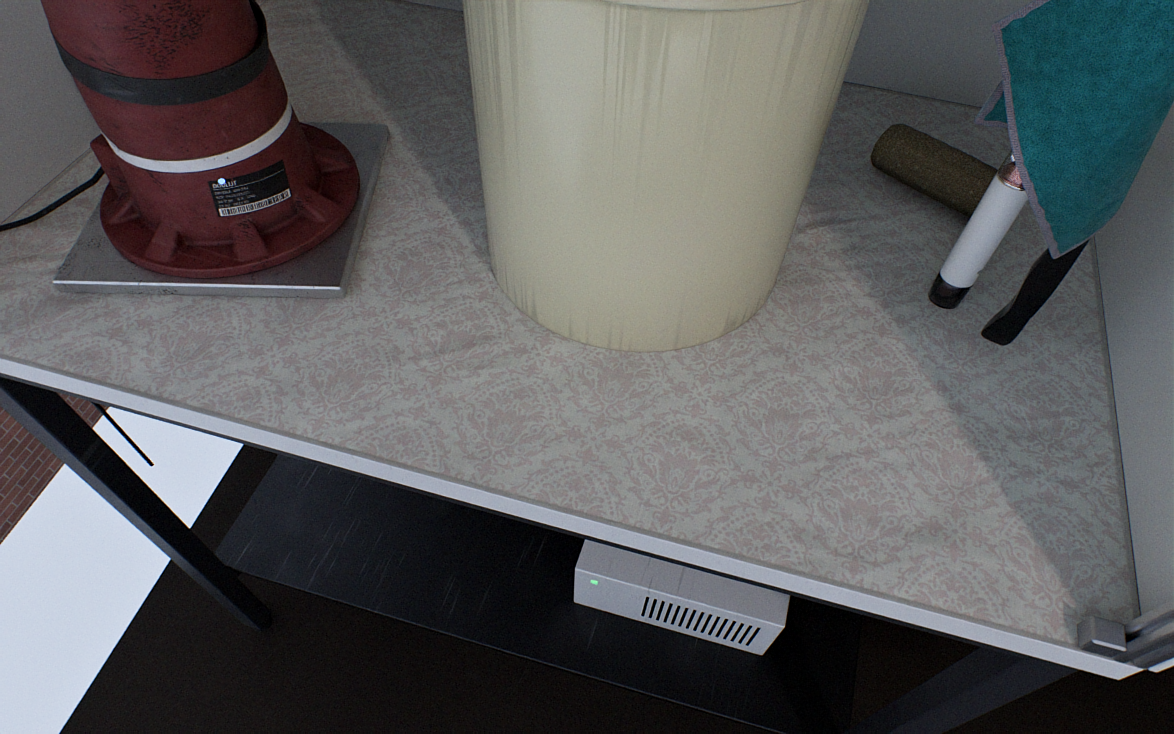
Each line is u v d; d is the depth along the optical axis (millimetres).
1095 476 553
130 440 940
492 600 1082
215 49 509
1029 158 464
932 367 609
